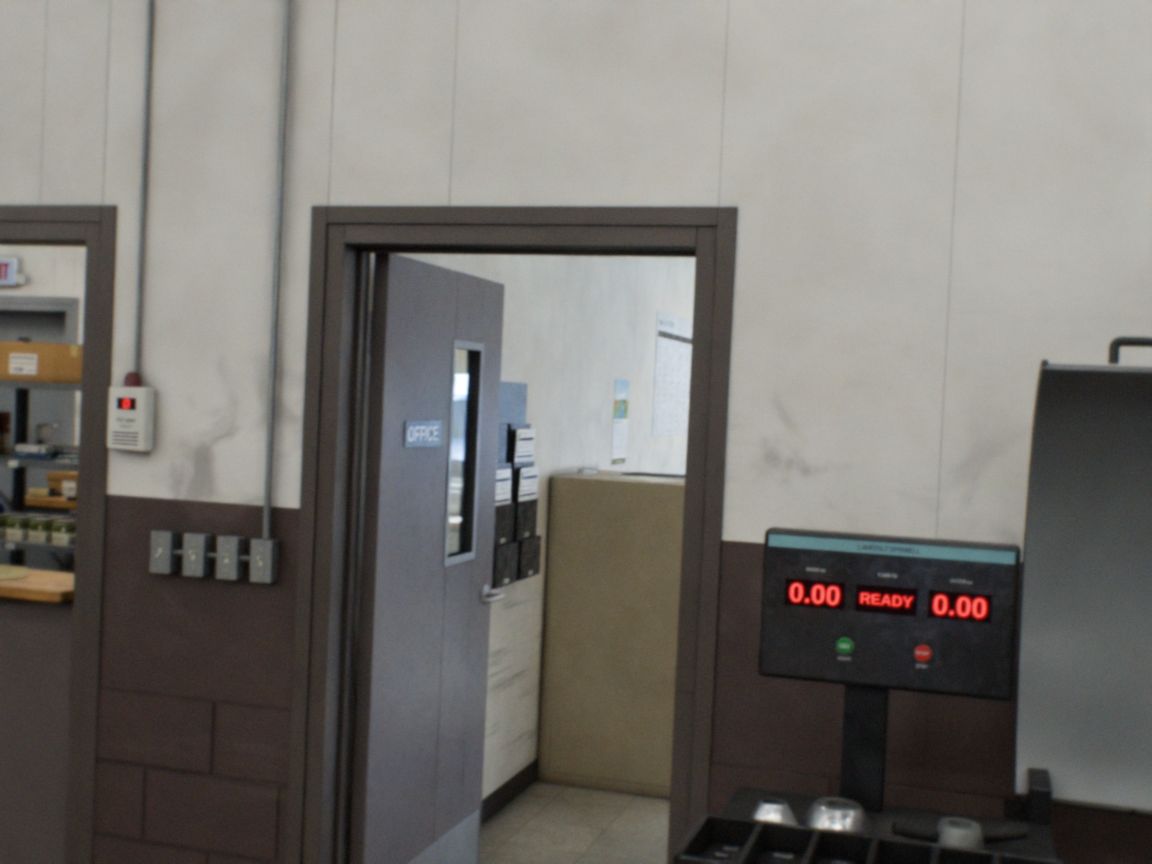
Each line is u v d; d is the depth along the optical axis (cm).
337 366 348.9
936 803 306.5
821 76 312.4
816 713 314.4
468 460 433.1
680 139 322.2
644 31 324.4
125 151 366.7
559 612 580.4
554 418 584.0
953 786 305.7
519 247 339.4
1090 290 296.0
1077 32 296.2
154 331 364.7
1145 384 245.8
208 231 359.5
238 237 356.9
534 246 335.6
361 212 345.8
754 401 317.8
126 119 366.5
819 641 251.8
